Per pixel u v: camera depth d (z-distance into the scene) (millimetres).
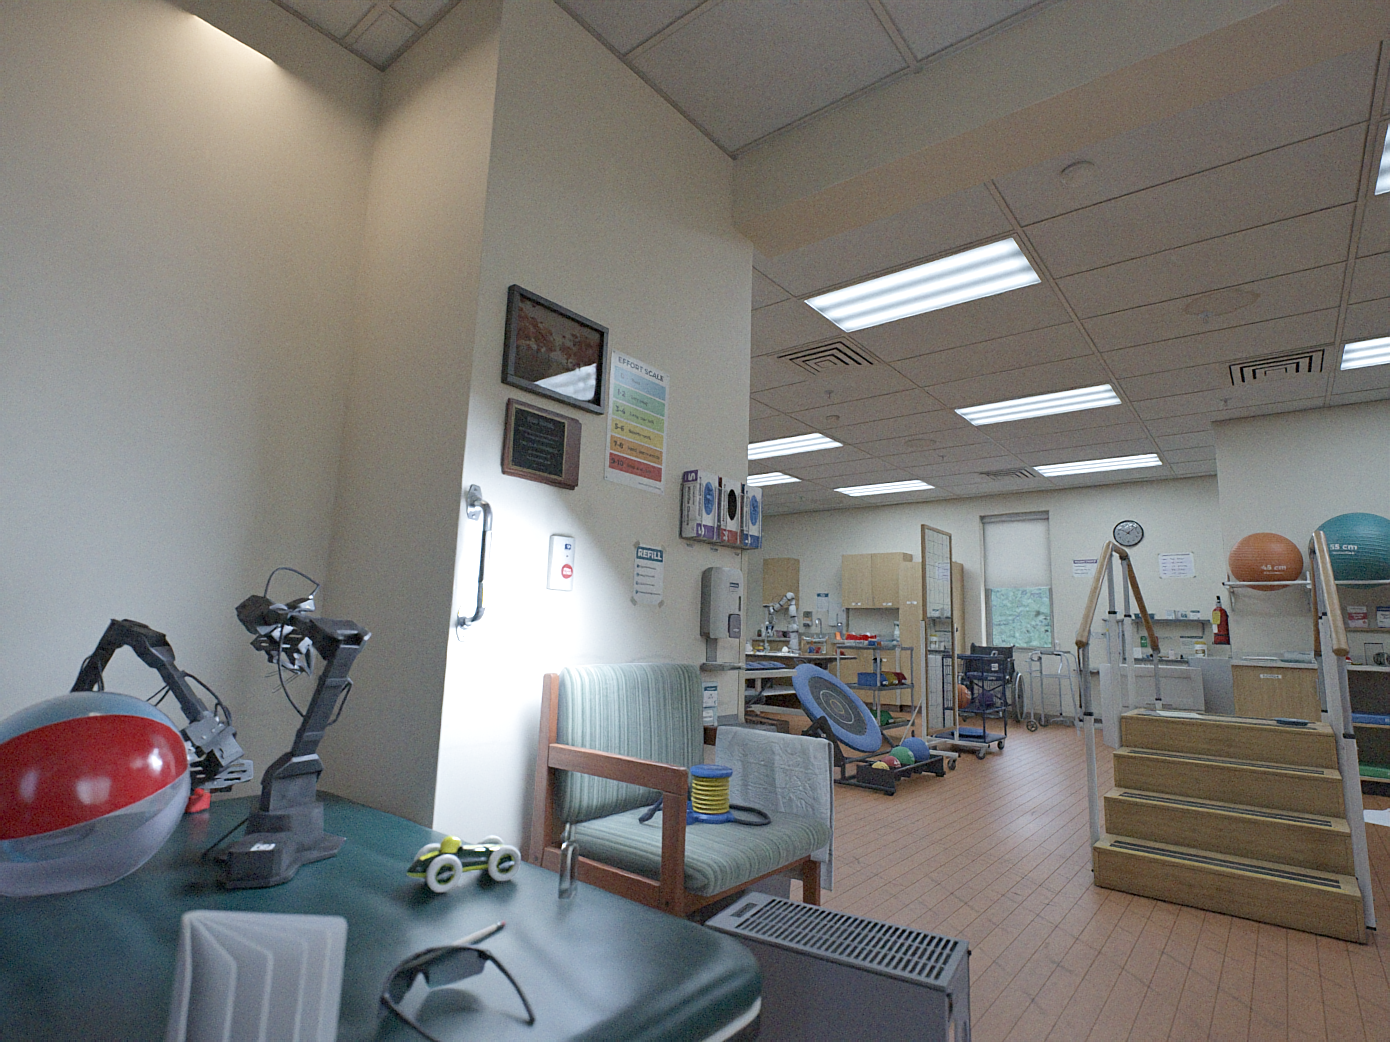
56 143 1804
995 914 2524
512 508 1946
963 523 9646
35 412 1736
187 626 1945
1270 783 2966
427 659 1815
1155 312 4142
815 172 2653
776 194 2755
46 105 1794
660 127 2568
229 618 2024
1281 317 4155
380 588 2014
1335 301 3945
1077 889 2808
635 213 2428
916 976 1158
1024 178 2982
